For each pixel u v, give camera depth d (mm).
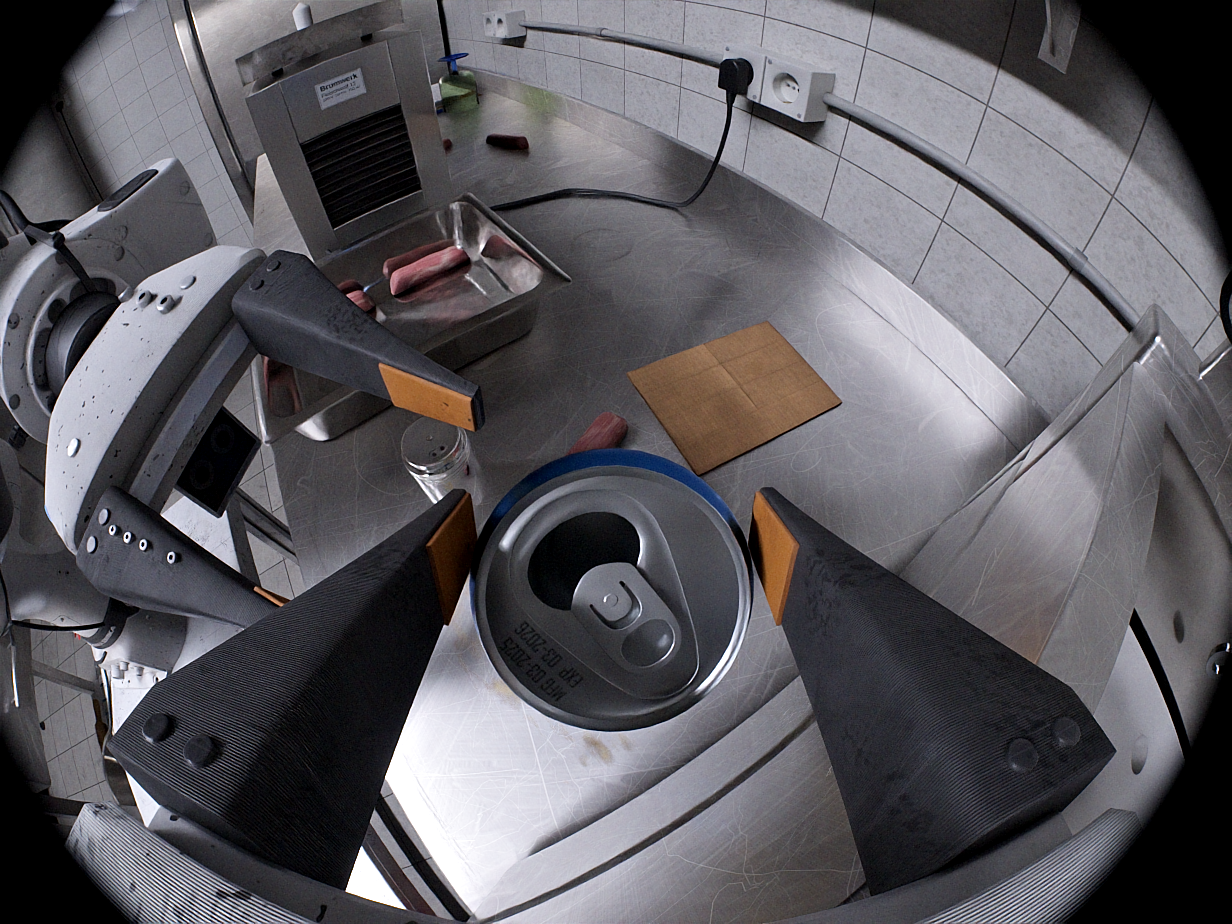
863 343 481
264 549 1301
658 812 184
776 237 590
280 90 351
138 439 89
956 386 449
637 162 718
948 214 370
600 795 268
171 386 98
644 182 674
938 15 225
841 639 58
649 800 219
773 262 557
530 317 467
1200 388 82
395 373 108
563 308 510
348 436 427
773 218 575
